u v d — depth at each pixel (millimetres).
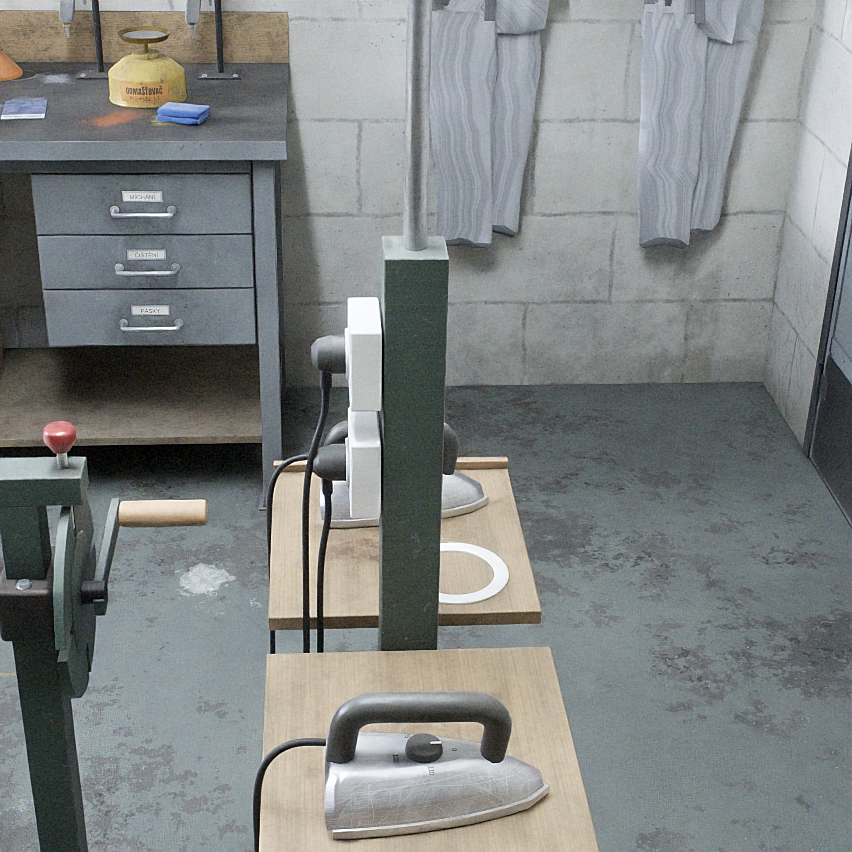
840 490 3538
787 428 3915
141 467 3658
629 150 3814
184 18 3550
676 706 2880
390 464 1461
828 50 3585
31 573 1499
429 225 3871
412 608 1543
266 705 1478
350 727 1302
